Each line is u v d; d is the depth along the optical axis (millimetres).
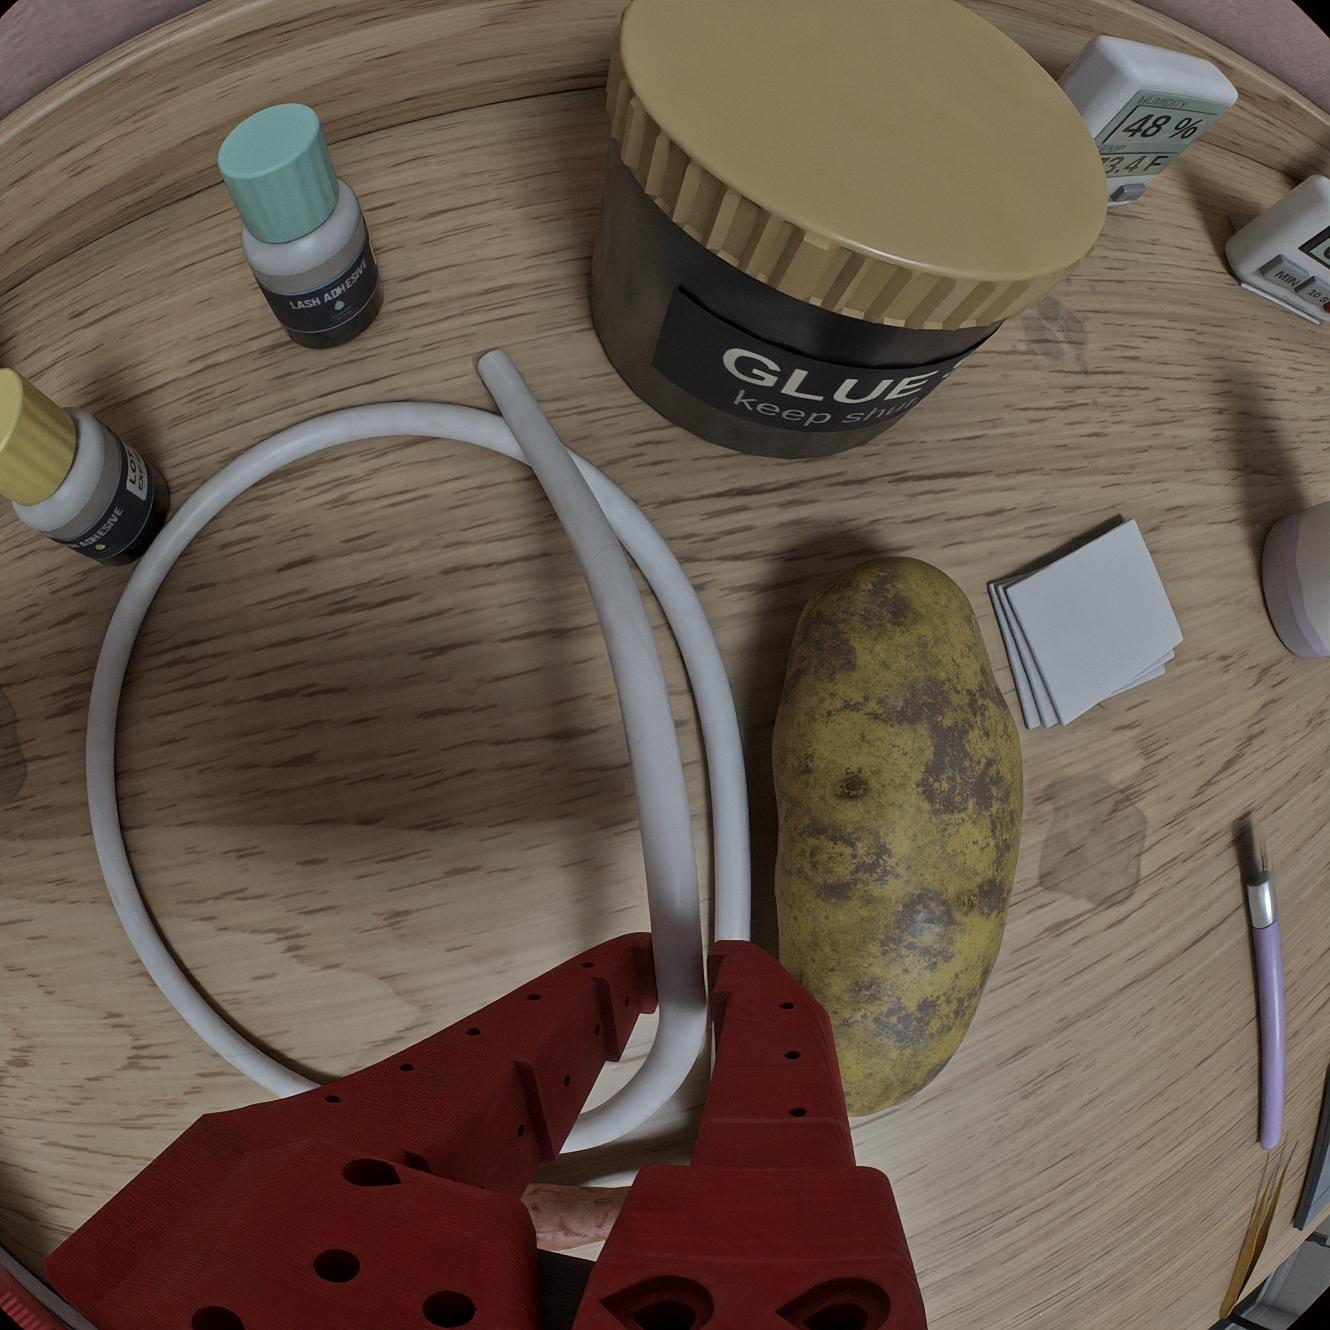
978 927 124
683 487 161
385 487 154
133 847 139
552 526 157
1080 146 96
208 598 147
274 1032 139
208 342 152
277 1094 132
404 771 149
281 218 109
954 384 172
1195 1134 162
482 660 153
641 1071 115
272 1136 59
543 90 165
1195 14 135
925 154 91
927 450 169
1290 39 119
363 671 150
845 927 125
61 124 101
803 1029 84
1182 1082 163
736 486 163
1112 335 182
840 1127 67
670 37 88
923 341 111
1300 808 176
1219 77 116
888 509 166
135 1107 131
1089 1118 159
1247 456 185
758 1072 77
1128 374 181
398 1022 143
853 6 94
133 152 126
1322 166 200
